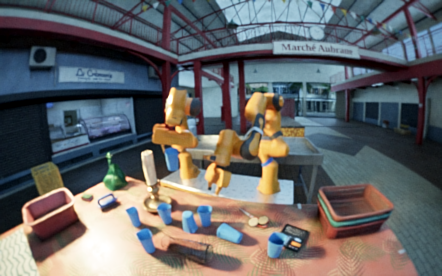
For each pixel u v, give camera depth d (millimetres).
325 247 441
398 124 6630
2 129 1127
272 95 889
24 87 1656
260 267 424
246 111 844
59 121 4522
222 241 577
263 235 592
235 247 538
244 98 7722
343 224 425
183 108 695
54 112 4231
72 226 504
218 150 726
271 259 453
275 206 797
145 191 997
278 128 980
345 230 442
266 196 1019
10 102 1253
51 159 2633
